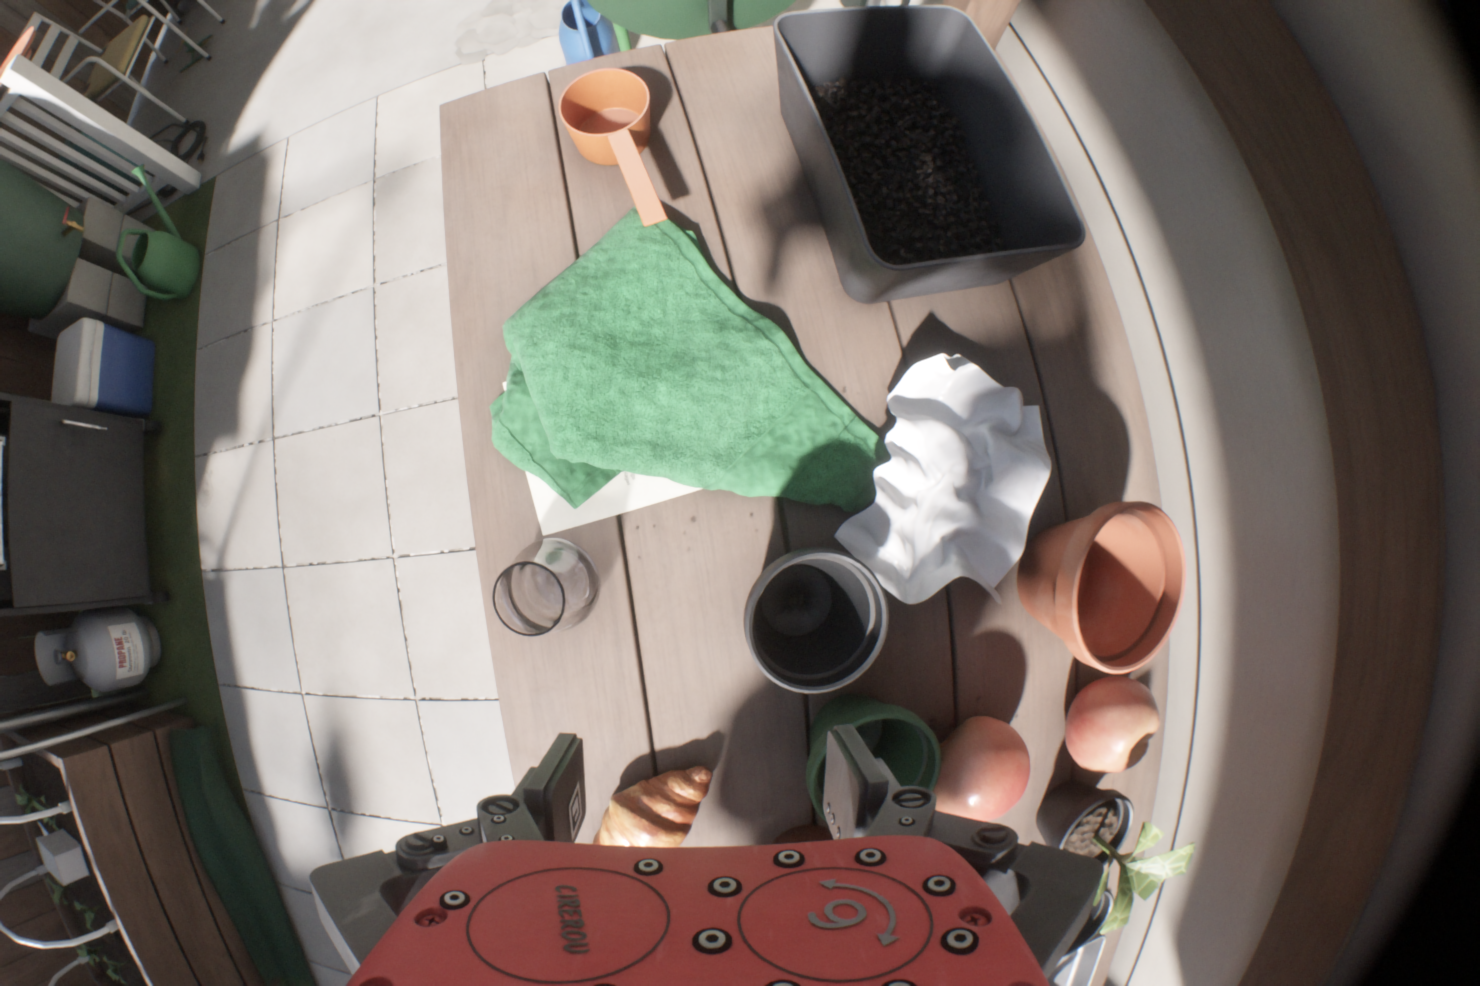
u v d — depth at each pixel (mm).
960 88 333
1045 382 334
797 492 352
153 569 1581
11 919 724
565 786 128
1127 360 315
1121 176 283
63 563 1127
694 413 371
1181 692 253
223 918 1179
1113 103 261
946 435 327
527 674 394
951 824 82
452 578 1319
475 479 426
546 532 406
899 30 323
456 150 480
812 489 350
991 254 267
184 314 1704
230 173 1769
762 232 403
